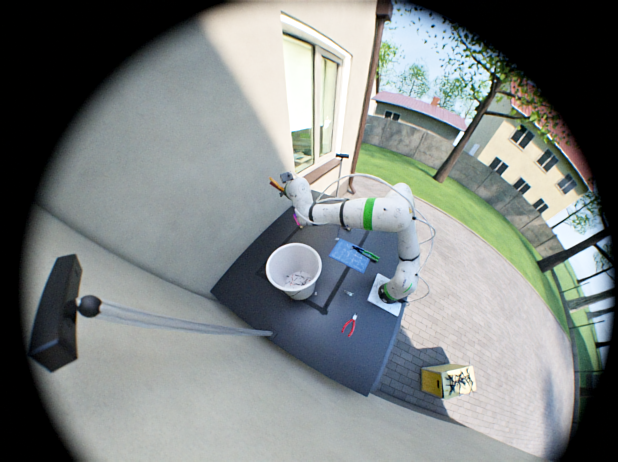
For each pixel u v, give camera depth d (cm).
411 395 119.0
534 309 157.6
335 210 46.4
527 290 182.5
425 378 119.5
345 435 27.8
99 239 18.8
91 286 10.8
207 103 24.9
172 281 57.6
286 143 76.0
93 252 15.2
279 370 53.3
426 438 37.0
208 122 31.5
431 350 139.5
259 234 110.2
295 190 48.1
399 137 426.6
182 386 16.1
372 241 99.5
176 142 27.3
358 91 86.6
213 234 70.7
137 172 21.7
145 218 33.1
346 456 19.5
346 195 263.8
